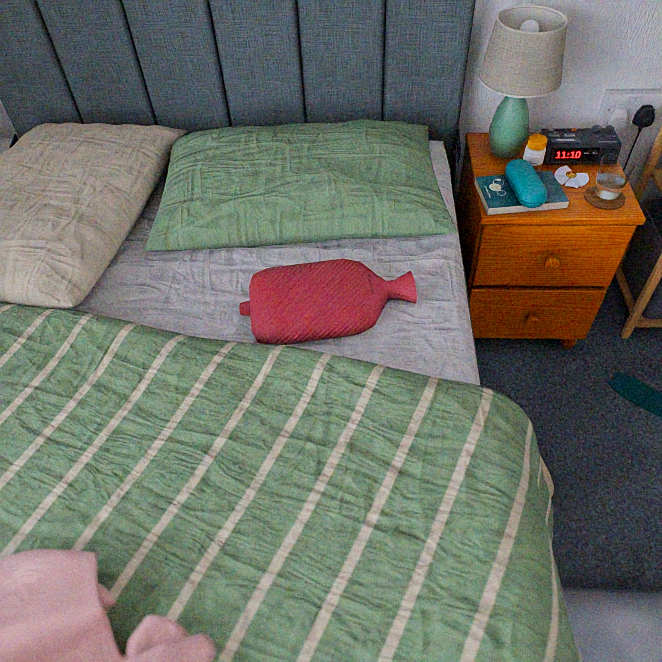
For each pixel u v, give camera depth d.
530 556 0.797
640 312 1.755
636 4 1.400
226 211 1.252
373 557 0.794
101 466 0.899
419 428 0.919
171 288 1.241
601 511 1.491
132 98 1.567
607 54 1.493
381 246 1.299
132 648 0.703
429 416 0.929
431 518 0.825
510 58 1.321
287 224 1.249
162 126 1.518
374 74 1.488
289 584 0.775
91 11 1.400
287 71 1.492
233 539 0.818
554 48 1.302
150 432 0.935
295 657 0.719
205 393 0.979
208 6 1.390
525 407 1.700
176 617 0.754
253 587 0.775
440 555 0.790
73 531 0.833
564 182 1.478
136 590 0.778
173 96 1.558
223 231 1.250
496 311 1.659
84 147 1.408
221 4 1.376
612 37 1.461
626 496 1.514
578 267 1.517
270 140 1.372
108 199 1.294
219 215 1.250
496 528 0.808
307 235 1.261
